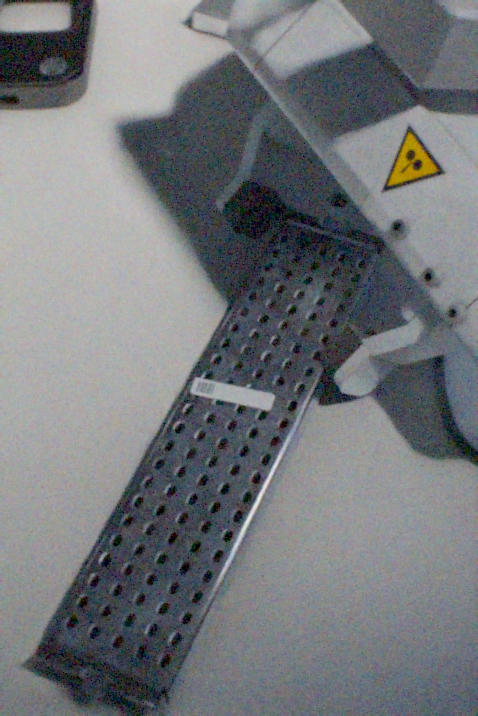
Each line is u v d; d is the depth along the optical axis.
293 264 0.431
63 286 0.443
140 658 0.338
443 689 0.345
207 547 0.360
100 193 0.473
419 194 0.373
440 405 0.406
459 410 0.408
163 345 0.426
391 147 0.383
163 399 0.411
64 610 0.347
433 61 0.298
